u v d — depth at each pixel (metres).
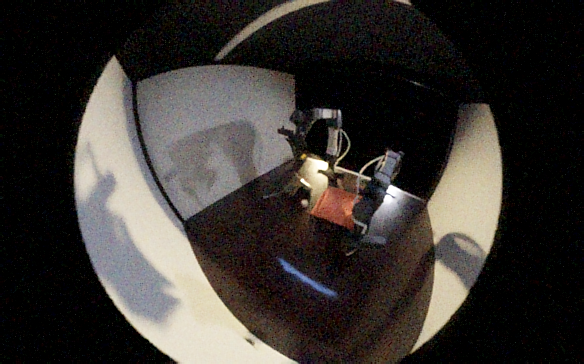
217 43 0.894
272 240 0.468
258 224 0.539
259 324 0.181
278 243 0.455
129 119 0.132
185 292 0.124
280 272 0.351
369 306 0.189
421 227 0.382
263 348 0.091
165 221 0.282
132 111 0.146
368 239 0.261
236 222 0.544
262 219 0.564
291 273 0.347
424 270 0.193
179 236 0.341
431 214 0.401
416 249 0.298
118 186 0.076
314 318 0.199
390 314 0.124
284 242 0.459
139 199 0.157
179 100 0.326
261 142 0.810
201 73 0.338
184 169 0.465
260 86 0.622
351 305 0.214
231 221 0.547
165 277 0.102
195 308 0.103
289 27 0.813
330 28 0.740
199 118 0.443
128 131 0.134
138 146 0.217
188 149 0.454
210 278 0.296
